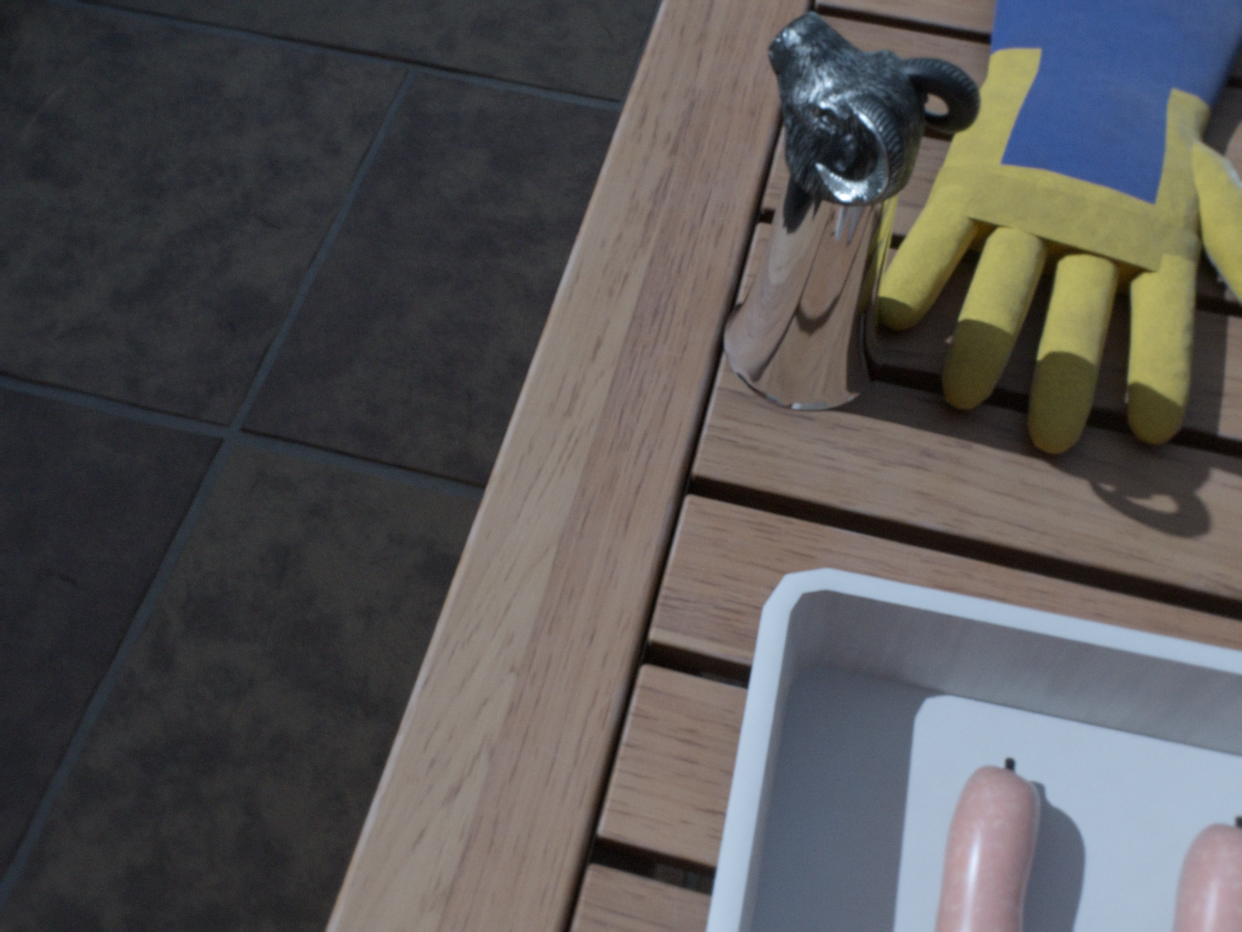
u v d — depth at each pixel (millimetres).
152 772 1107
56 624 1181
